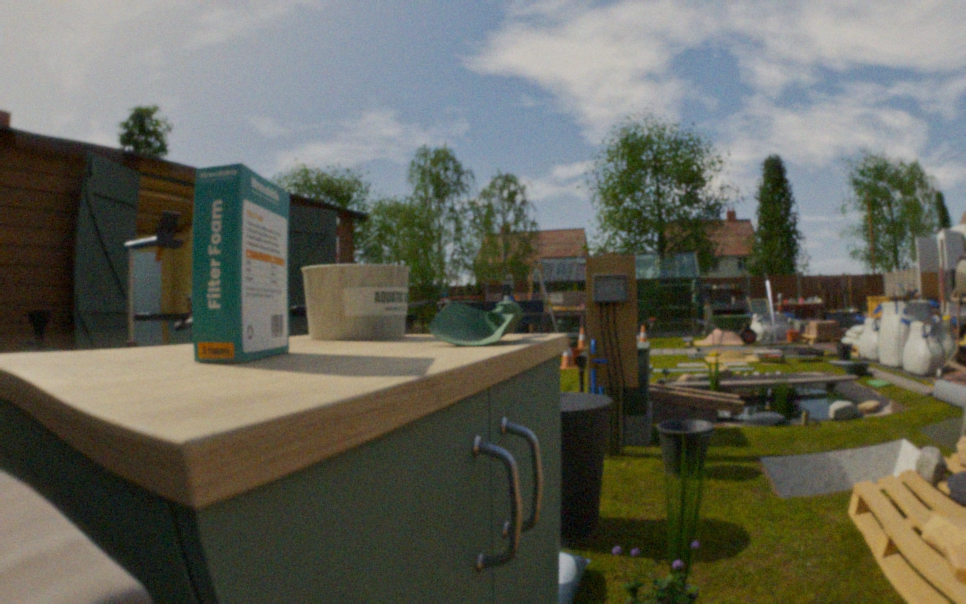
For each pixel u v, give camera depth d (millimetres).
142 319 1861
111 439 200
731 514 2110
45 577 55
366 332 864
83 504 236
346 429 293
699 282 14979
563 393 2211
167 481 185
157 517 201
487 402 566
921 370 4502
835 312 13119
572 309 13031
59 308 2572
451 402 441
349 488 312
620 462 3101
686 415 4061
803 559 1518
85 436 211
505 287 13121
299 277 5059
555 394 907
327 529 286
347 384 350
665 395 4105
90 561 64
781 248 19596
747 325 13734
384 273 877
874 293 16040
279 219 592
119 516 215
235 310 478
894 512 1323
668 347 11370
